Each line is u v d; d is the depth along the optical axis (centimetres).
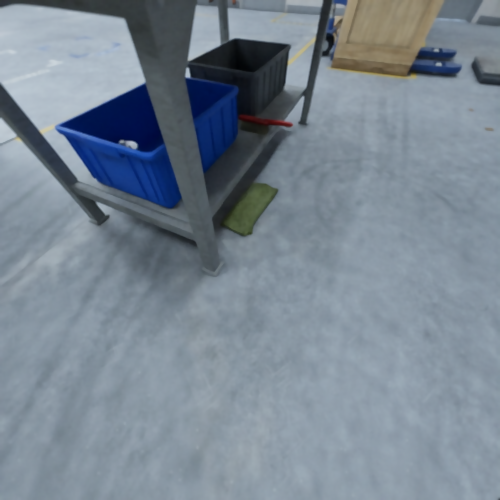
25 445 57.1
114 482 53.1
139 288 82.6
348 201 111.6
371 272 87.1
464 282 84.7
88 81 209.3
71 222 102.4
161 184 67.7
